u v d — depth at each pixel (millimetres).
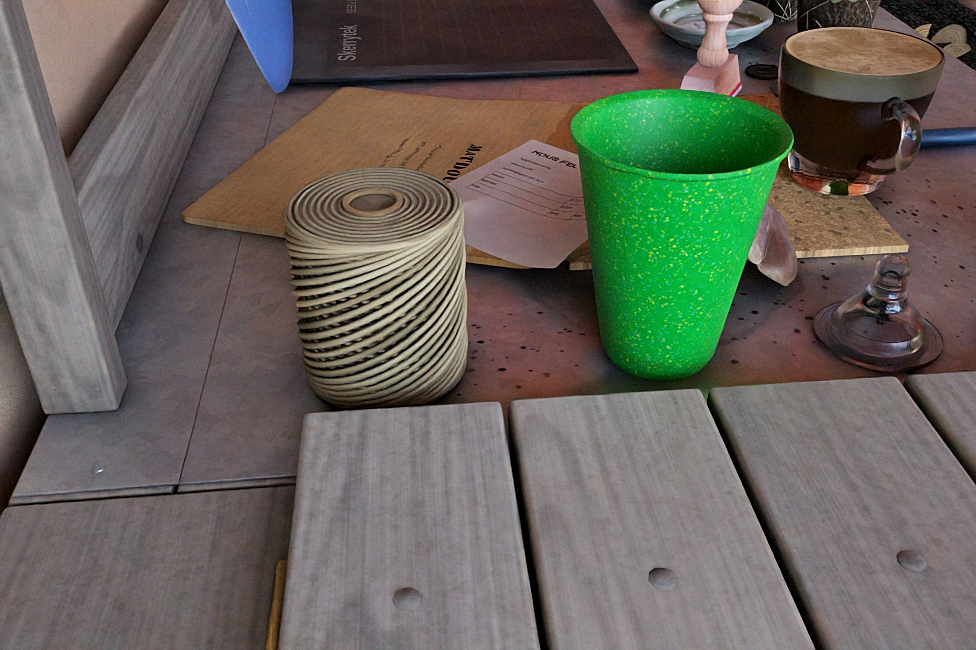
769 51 770
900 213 542
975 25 2779
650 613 291
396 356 384
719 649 280
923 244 512
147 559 337
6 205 350
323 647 282
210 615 317
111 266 451
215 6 738
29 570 334
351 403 398
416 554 311
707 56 647
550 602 295
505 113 649
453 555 310
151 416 402
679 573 303
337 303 373
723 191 352
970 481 336
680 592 297
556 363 429
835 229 518
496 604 294
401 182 400
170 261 508
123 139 482
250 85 722
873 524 320
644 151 420
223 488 369
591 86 712
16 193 348
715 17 632
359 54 755
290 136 631
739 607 292
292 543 316
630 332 403
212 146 630
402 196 389
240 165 605
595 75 731
